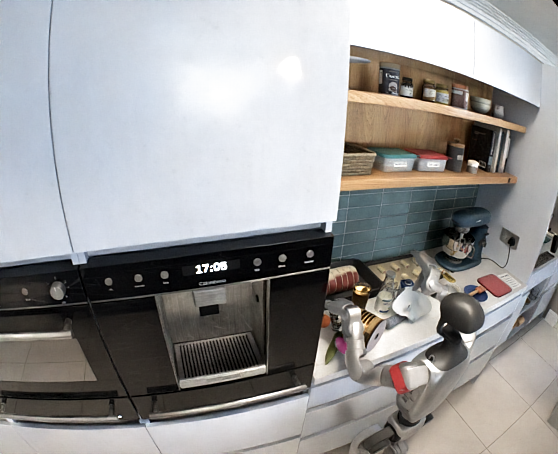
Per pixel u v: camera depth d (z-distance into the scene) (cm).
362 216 152.9
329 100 61.7
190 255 66.8
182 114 54.0
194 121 55.3
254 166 63.0
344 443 143.0
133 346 72.0
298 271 78.1
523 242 145.9
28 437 74.9
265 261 73.6
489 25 128.4
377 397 126.7
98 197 54.8
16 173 46.0
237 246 70.8
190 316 93.2
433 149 150.6
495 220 166.4
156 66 48.4
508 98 138.3
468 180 129.0
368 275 149.5
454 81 136.7
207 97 54.1
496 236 166.7
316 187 69.6
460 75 111.4
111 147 51.9
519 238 148.3
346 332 98.8
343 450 151.6
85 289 62.9
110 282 62.5
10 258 51.8
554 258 177.1
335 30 55.1
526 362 191.7
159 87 50.3
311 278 80.4
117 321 67.6
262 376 92.4
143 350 73.5
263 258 73.1
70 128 47.3
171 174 58.2
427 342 116.9
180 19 45.7
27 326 59.3
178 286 69.0
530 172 135.0
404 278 150.9
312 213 72.2
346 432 135.4
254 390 94.1
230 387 89.9
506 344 215.6
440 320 76.4
